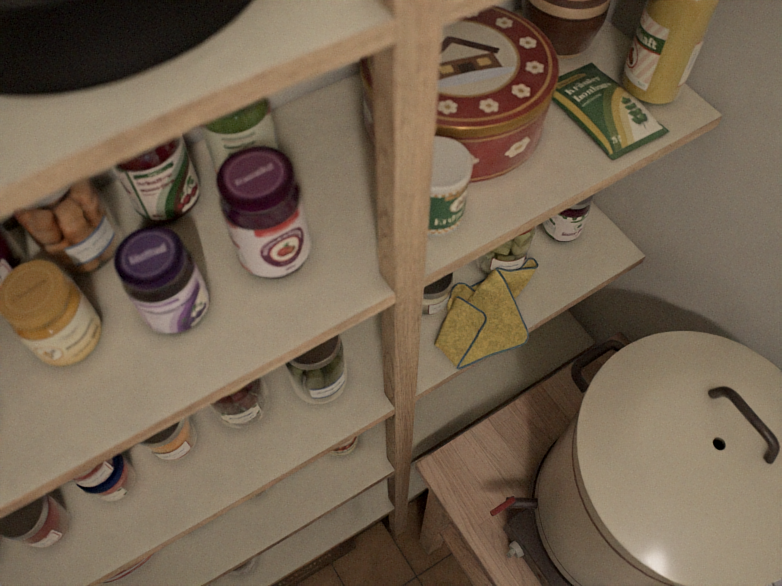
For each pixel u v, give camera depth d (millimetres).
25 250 748
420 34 437
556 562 1034
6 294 599
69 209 648
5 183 344
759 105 812
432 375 1042
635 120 826
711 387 832
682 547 740
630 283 1260
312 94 879
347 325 707
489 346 1057
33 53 354
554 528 983
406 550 1933
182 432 929
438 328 1086
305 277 725
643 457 787
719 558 732
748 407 776
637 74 840
